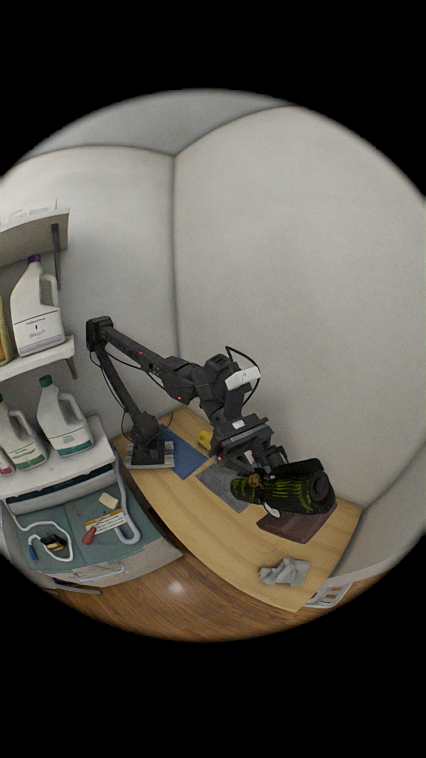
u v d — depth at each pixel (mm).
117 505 500
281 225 344
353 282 270
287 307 429
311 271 342
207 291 639
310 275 348
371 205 128
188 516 425
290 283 398
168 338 849
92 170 276
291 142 135
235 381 220
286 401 512
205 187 450
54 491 409
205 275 620
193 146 352
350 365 333
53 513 373
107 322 506
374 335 266
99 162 264
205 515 429
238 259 492
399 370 224
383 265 190
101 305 589
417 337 167
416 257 100
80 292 514
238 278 518
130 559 334
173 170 506
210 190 443
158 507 451
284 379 500
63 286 458
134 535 381
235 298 553
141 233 586
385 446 259
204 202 488
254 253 443
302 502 116
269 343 508
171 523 396
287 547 273
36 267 264
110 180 365
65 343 391
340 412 375
